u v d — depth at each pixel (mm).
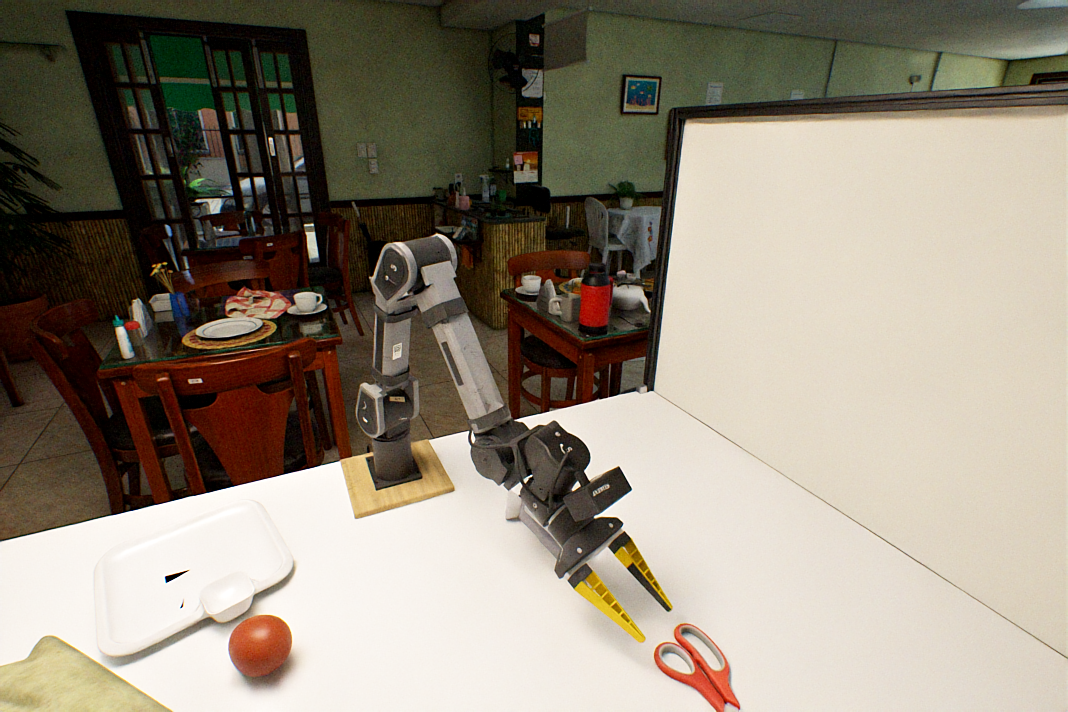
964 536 672
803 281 820
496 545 757
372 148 4613
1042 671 581
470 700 549
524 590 682
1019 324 586
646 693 557
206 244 3201
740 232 915
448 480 880
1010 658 596
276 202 4534
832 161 746
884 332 721
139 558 718
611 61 4802
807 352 834
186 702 546
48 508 2105
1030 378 585
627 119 5084
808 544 761
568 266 2599
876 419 751
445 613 649
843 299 766
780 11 4551
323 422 2448
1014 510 619
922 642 614
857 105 688
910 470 720
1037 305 569
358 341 3822
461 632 624
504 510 827
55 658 441
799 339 843
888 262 701
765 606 660
